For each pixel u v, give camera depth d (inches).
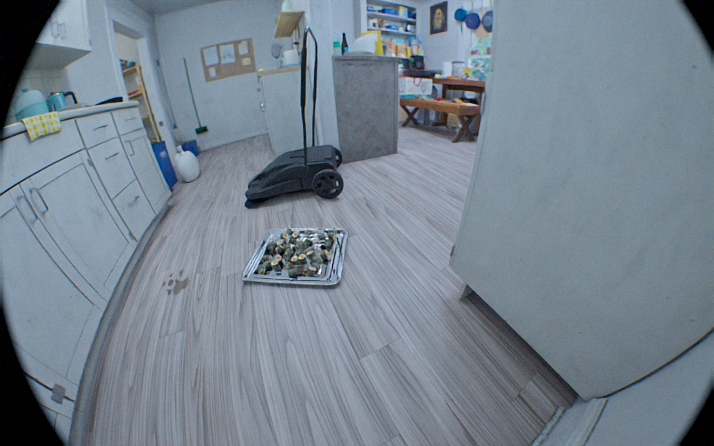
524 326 17.72
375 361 21.29
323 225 43.22
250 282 30.79
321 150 56.22
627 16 3.97
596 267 10.54
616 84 6.47
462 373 19.24
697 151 3.36
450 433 14.24
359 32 119.58
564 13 7.01
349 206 49.06
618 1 3.89
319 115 61.09
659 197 5.97
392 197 51.94
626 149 7.26
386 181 59.71
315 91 54.56
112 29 30.92
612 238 9.22
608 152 8.37
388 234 40.20
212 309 26.00
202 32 81.05
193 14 71.67
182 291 28.10
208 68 95.00
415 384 18.85
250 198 48.96
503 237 18.37
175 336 21.35
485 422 14.48
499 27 11.37
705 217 3.44
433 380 19.02
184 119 102.84
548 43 8.99
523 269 16.93
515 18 9.95
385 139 75.56
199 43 83.87
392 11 117.68
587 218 10.73
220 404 15.63
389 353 22.03
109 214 24.63
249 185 53.55
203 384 17.03
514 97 13.11
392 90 66.36
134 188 33.97
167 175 65.05
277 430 14.55
